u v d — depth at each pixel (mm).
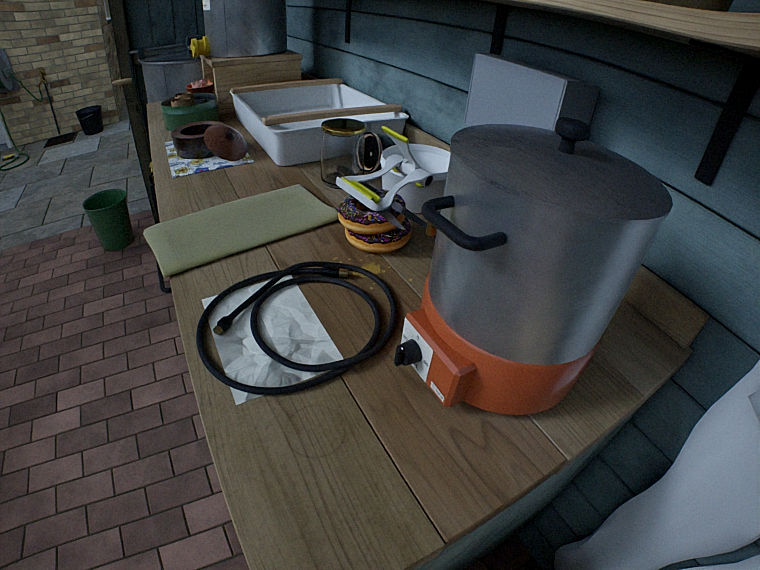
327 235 635
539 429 381
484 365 348
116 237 1955
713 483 400
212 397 388
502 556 991
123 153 3129
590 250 255
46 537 891
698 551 457
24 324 1526
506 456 357
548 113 501
